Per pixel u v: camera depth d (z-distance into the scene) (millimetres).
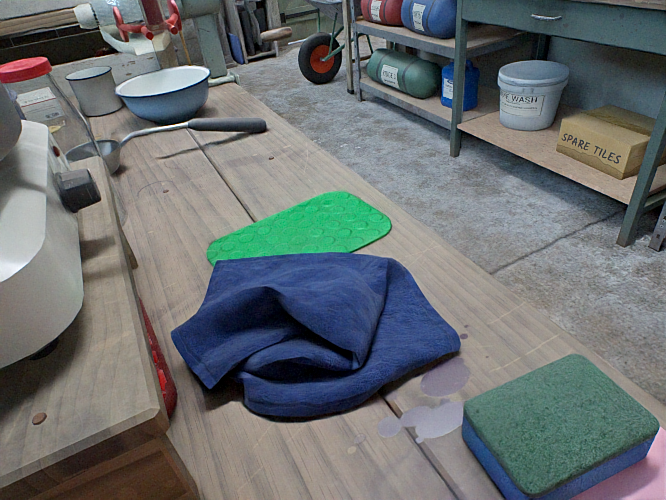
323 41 3382
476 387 334
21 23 1039
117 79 1185
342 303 358
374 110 2999
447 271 439
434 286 425
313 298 361
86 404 211
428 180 2188
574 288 1511
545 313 1438
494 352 357
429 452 300
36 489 195
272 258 474
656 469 273
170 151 752
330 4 3062
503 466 256
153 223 572
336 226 516
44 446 196
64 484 220
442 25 2227
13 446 197
